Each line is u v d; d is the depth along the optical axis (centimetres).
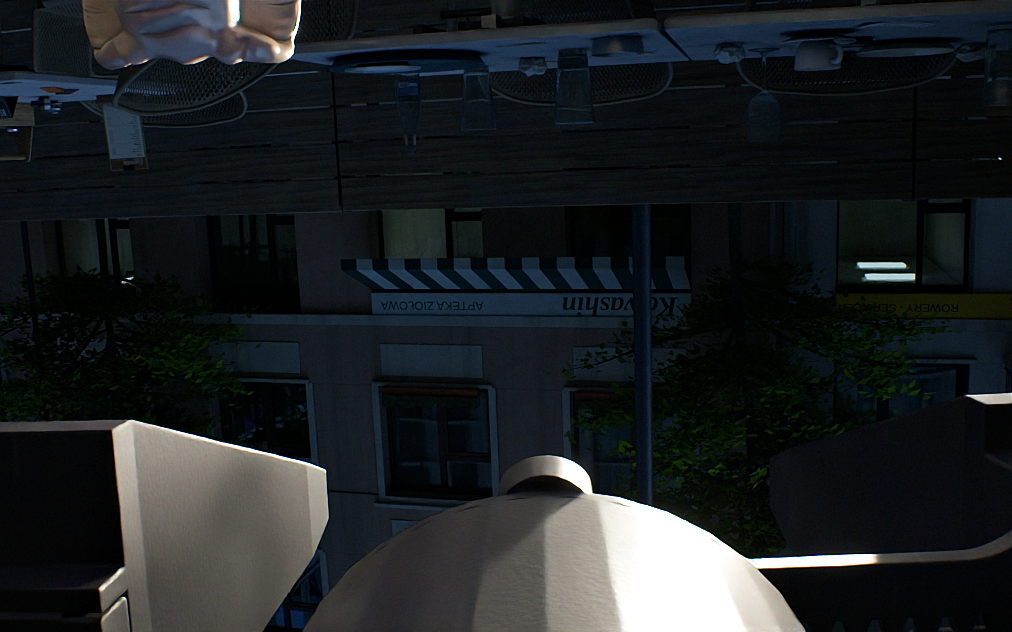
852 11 164.7
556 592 6.9
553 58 224.8
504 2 213.5
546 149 337.2
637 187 331.4
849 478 15.3
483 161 343.8
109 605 11.6
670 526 9.0
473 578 7.4
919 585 10.3
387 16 343.5
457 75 340.7
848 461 15.3
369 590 8.1
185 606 13.6
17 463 12.0
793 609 10.4
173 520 13.4
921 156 306.3
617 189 333.3
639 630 6.4
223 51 45.9
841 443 15.6
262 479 16.2
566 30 177.2
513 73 310.4
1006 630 10.3
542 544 7.9
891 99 305.6
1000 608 10.3
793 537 17.7
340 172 358.5
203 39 45.1
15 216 399.8
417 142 348.8
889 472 14.0
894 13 163.1
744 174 321.5
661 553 8.0
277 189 366.3
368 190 356.8
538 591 6.9
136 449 12.5
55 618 11.3
